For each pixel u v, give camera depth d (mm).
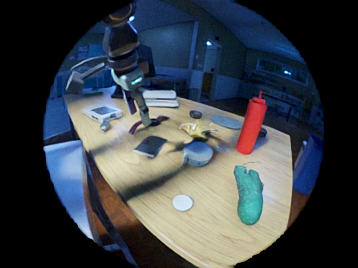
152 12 2813
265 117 4178
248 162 355
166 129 484
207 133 498
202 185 266
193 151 310
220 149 405
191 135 414
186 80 3861
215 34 3808
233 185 272
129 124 483
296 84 5340
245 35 4407
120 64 163
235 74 6294
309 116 5021
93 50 4278
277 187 268
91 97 805
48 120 1964
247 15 2561
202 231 174
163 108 713
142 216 186
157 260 583
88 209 160
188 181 272
